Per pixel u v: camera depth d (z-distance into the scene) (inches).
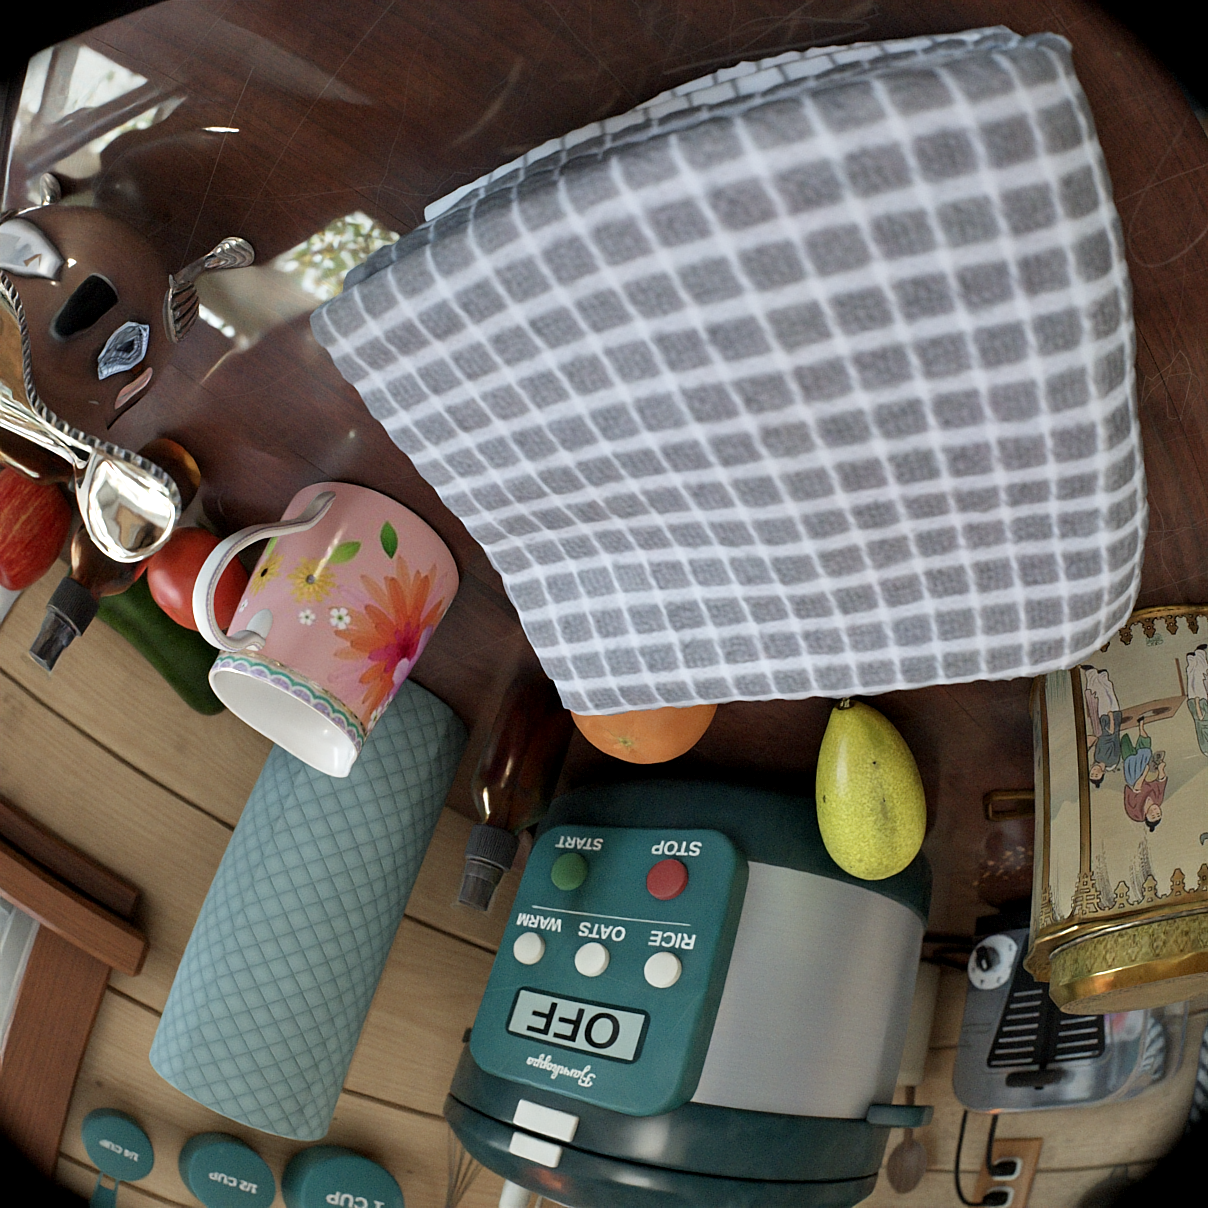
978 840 15.72
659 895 12.87
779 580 6.33
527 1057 11.88
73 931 13.11
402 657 11.05
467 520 7.38
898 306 3.95
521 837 20.40
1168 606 8.12
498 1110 11.45
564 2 4.72
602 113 5.67
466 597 12.90
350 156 6.50
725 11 4.50
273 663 9.52
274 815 13.87
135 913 15.88
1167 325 5.26
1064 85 2.58
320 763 12.01
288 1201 13.78
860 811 11.47
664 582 7.06
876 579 5.98
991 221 3.27
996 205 3.17
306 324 8.68
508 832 12.47
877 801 11.35
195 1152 12.54
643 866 13.65
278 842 13.36
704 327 4.54
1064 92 2.59
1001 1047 15.70
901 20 4.05
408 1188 16.91
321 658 9.83
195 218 7.44
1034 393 4.05
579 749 16.73
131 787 17.18
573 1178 9.82
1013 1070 14.84
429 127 6.10
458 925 22.13
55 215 5.68
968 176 3.10
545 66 5.34
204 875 17.69
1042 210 3.10
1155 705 7.54
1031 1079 13.38
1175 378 5.67
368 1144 16.98
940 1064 25.76
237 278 8.20
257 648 9.56
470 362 5.60
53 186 6.86
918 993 25.67
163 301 6.51
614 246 4.28
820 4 4.18
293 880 13.00
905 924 13.68
